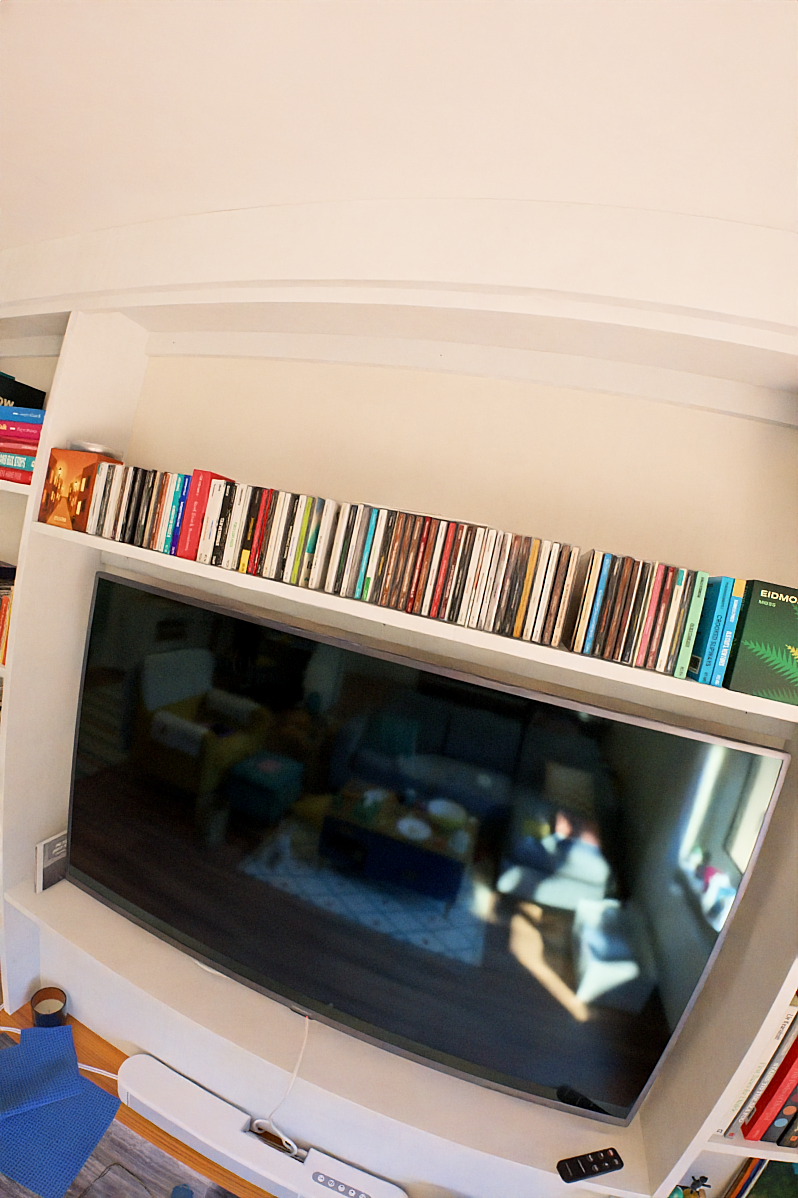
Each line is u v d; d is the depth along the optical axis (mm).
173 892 793
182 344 908
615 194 486
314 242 612
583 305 533
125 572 961
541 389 732
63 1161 593
